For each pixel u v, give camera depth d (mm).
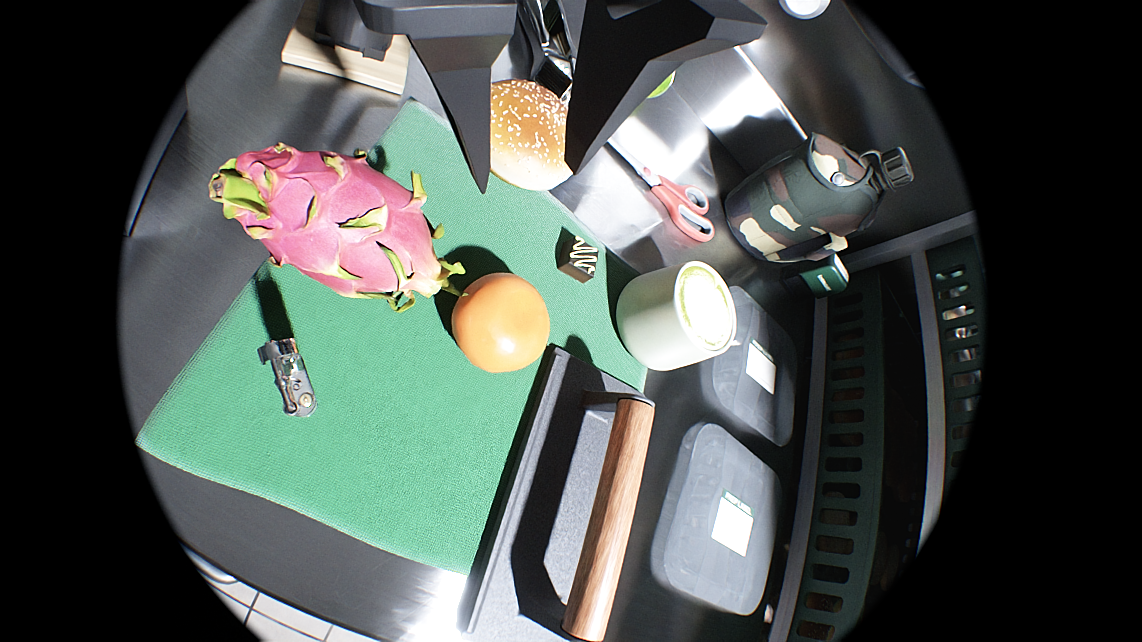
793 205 433
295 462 199
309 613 183
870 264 588
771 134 517
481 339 232
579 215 362
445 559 228
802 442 783
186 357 182
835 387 539
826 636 405
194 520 164
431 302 264
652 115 475
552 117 299
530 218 328
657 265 406
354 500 210
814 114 499
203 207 201
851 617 341
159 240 183
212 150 208
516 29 381
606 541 219
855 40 396
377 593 204
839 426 501
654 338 315
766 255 513
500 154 287
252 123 225
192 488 168
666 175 457
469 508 244
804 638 369
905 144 465
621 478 235
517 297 247
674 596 316
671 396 370
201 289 193
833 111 483
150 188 183
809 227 446
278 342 132
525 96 292
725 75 479
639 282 339
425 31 65
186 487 166
